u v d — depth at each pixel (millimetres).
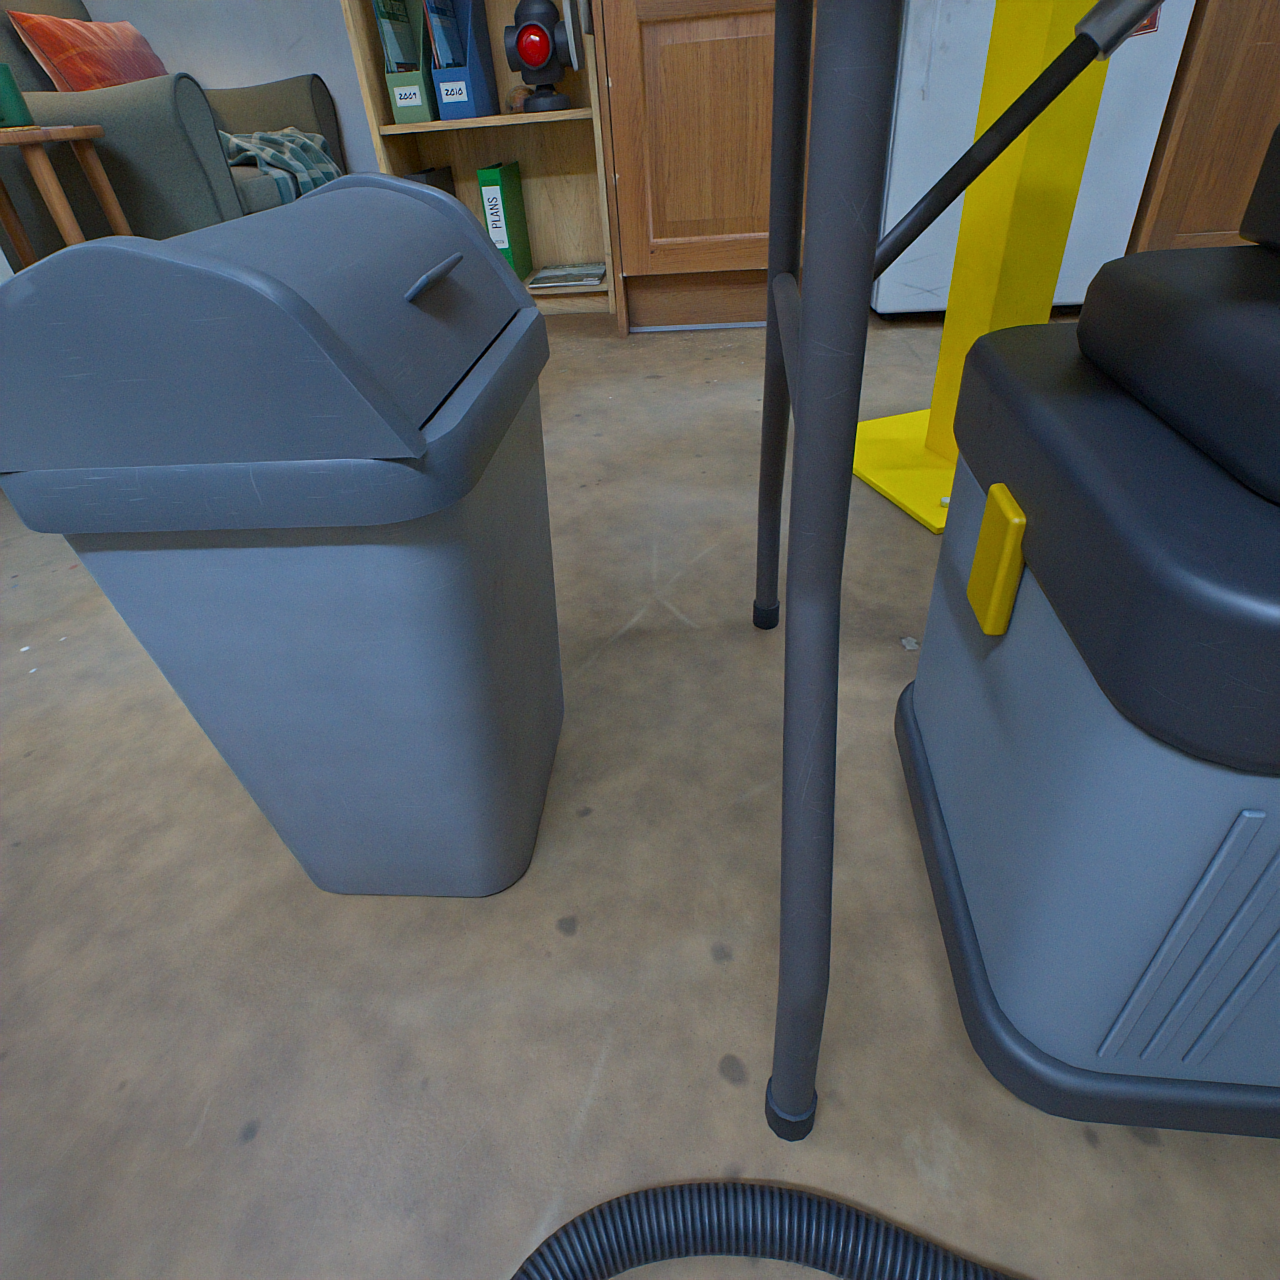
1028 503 370
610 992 542
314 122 2120
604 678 833
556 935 582
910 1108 469
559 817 677
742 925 578
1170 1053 379
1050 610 359
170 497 375
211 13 2115
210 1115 494
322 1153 471
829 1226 398
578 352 1892
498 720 517
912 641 848
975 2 1481
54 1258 436
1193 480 298
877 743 724
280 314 322
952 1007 517
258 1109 495
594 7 1574
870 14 217
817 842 353
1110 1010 365
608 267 2119
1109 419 353
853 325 268
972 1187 433
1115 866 322
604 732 763
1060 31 861
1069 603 324
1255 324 296
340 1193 453
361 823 557
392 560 402
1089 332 408
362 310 385
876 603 913
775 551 828
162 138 1622
